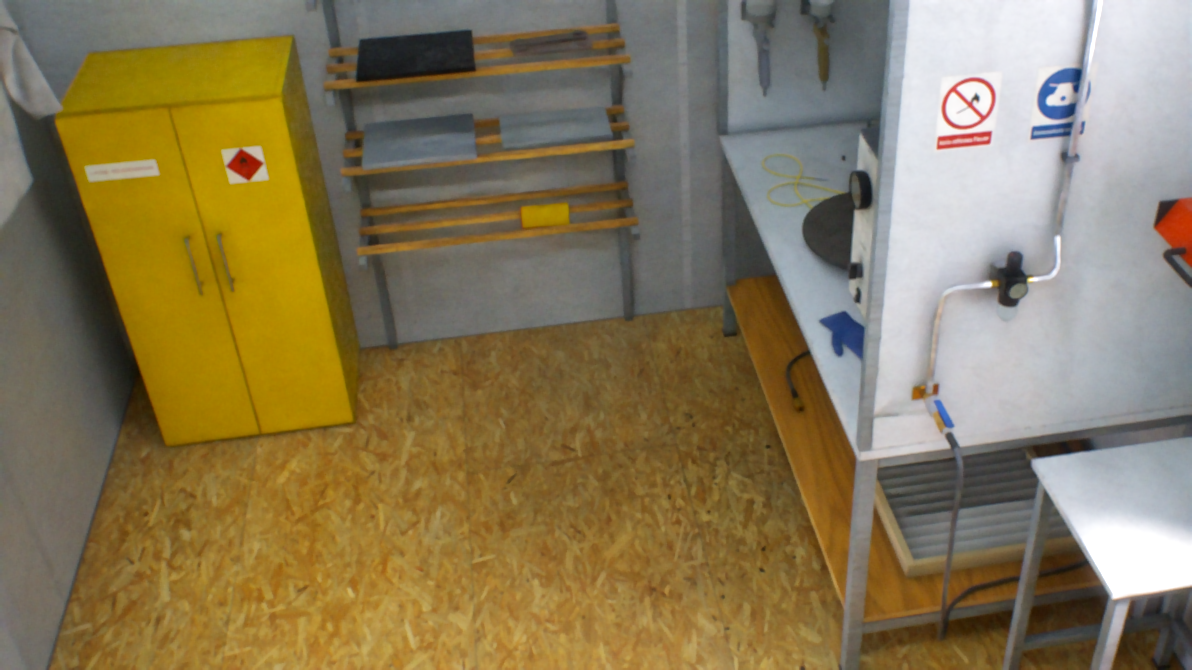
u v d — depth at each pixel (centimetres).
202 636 339.1
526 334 451.8
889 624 315.3
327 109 393.8
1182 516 261.9
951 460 357.2
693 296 460.8
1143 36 230.8
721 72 392.5
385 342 447.3
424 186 415.2
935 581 322.0
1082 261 258.5
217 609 347.0
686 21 399.4
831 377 299.6
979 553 323.7
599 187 415.1
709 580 352.7
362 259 384.0
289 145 351.0
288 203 361.0
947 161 238.4
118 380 417.1
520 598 348.4
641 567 357.2
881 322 257.4
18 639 315.1
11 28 307.2
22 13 360.4
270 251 368.6
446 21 384.9
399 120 391.7
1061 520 335.1
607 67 403.3
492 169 416.3
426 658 331.7
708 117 420.3
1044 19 225.0
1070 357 273.2
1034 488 343.8
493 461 395.6
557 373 432.5
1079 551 329.8
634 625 339.7
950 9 220.4
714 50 406.9
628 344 445.7
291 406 401.3
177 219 357.4
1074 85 234.0
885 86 228.0
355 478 390.2
